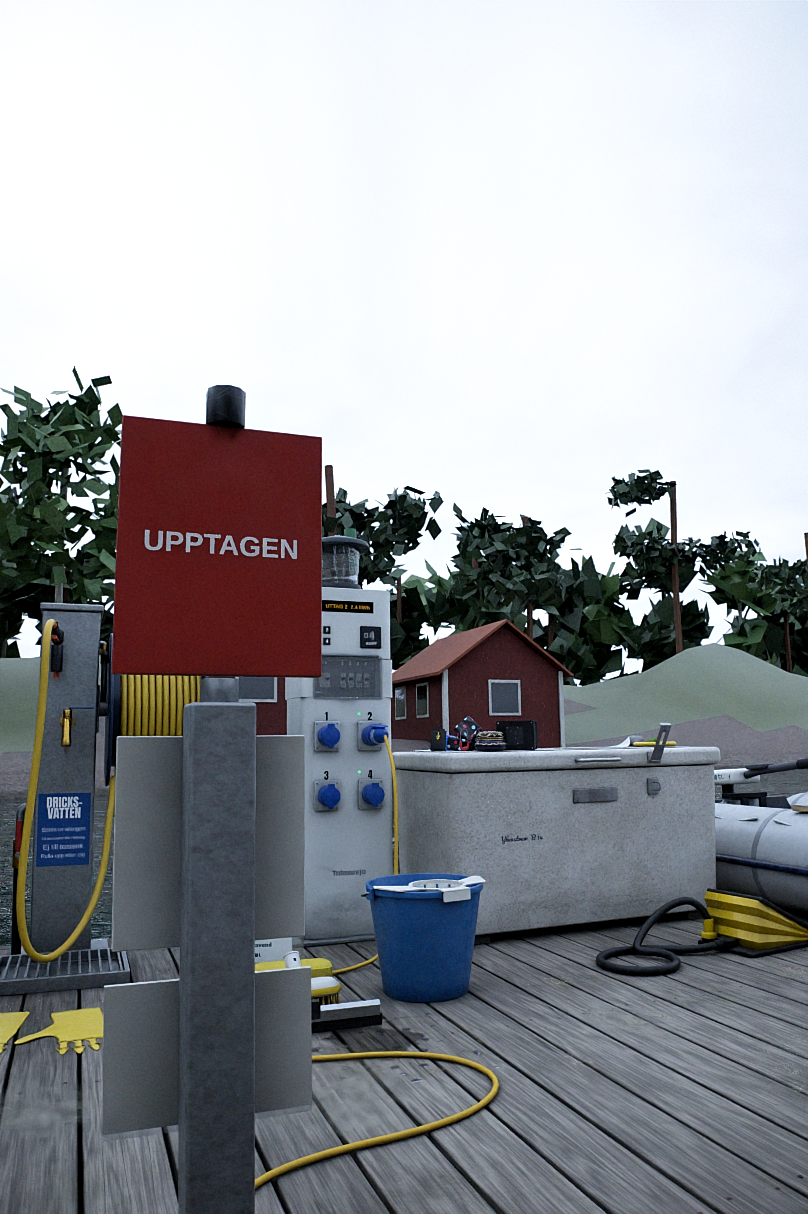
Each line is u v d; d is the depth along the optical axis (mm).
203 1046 481
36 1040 1680
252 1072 489
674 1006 1863
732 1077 1454
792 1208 1026
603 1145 1220
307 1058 539
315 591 561
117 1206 1060
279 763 560
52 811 2360
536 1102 1378
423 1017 1829
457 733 2774
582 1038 1677
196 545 536
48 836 2347
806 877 2609
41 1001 1943
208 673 528
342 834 2598
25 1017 1818
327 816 2589
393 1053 1590
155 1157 1195
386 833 2649
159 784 531
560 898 2578
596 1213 1036
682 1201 1058
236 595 542
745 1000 1888
